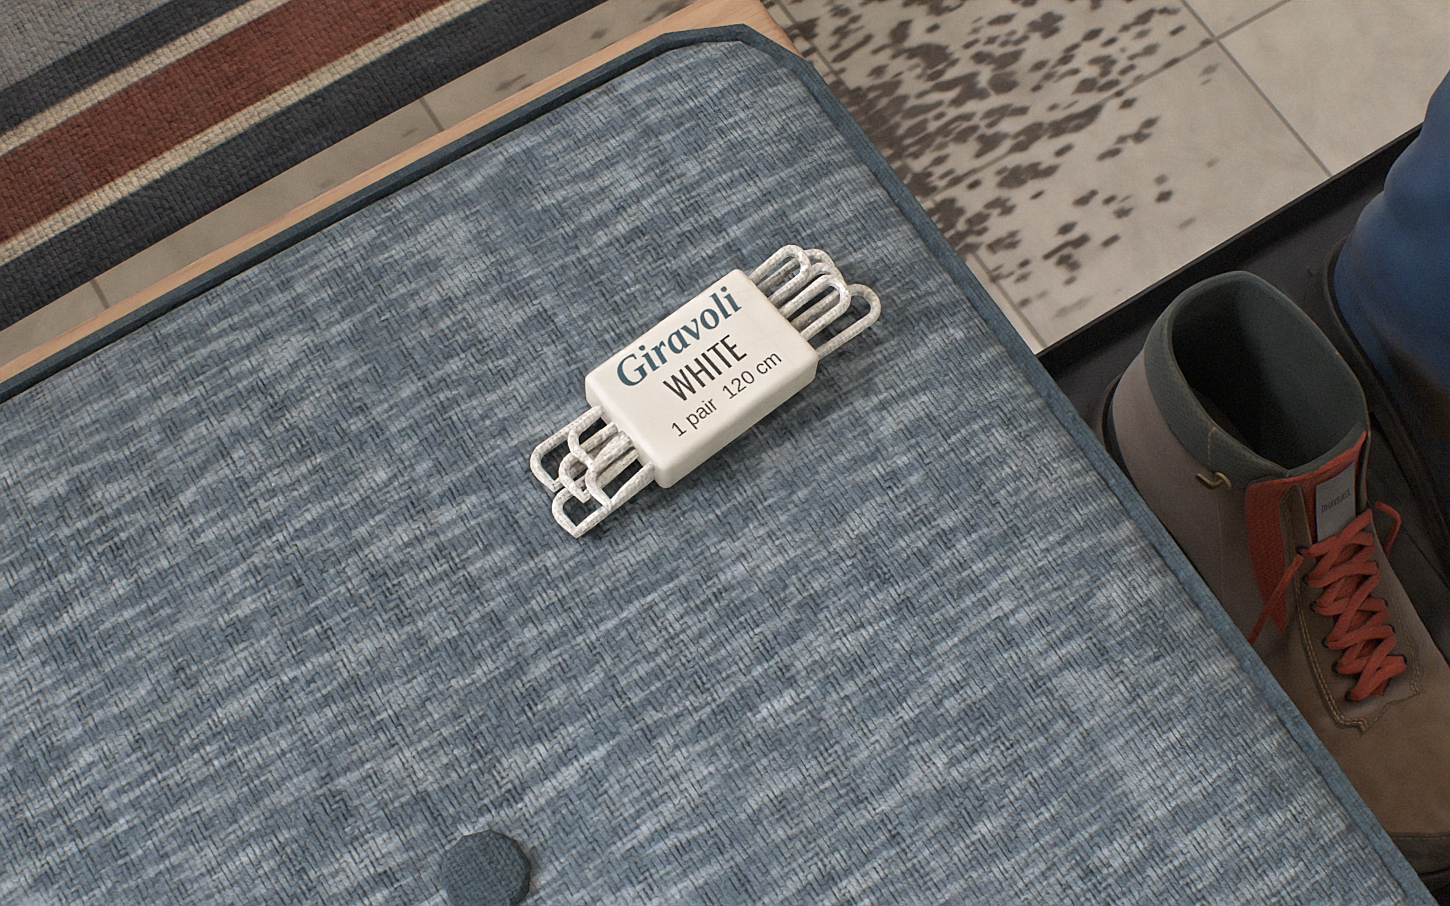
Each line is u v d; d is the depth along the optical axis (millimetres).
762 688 439
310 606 442
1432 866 873
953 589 449
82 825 423
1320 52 1107
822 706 437
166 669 436
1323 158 1080
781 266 482
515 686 439
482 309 473
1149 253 1052
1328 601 865
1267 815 433
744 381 453
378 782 430
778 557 451
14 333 1010
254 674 436
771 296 466
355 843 426
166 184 1043
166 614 440
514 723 436
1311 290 1020
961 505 458
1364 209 960
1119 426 934
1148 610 452
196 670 436
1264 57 1104
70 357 470
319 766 430
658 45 509
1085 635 447
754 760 433
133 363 467
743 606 446
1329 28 1114
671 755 433
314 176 1052
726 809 429
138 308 475
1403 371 958
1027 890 422
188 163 1048
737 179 491
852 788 430
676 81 503
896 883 422
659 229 484
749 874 423
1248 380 931
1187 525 912
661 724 435
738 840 426
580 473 457
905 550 452
